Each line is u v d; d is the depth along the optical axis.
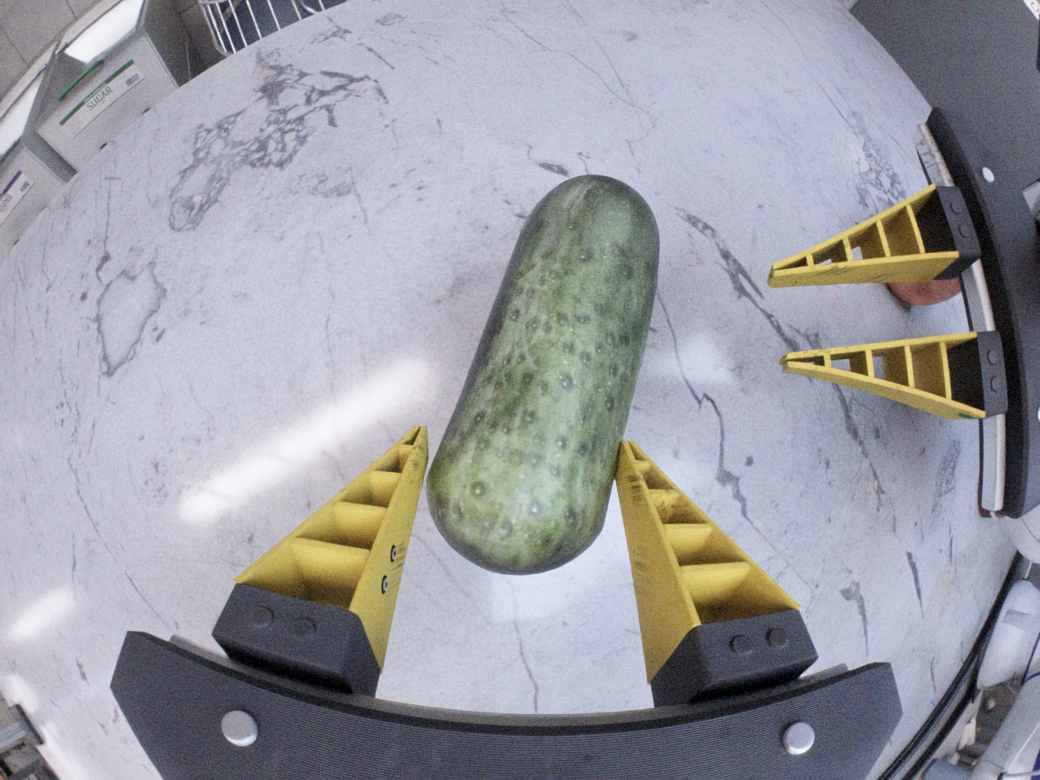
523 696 0.218
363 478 0.099
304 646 0.055
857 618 0.252
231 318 0.232
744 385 0.267
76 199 0.223
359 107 0.266
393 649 0.214
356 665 0.059
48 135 0.346
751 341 0.273
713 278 0.276
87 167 0.229
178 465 0.213
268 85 0.261
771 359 0.273
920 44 0.626
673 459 0.252
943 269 0.087
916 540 0.272
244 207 0.244
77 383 0.206
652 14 0.328
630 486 0.113
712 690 0.056
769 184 0.301
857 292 0.298
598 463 0.116
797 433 0.267
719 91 0.315
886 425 0.282
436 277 0.252
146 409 0.215
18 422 0.187
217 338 0.229
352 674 0.057
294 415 0.229
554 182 0.272
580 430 0.114
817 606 0.249
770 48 0.351
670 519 0.106
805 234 0.298
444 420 0.240
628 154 0.285
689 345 0.265
